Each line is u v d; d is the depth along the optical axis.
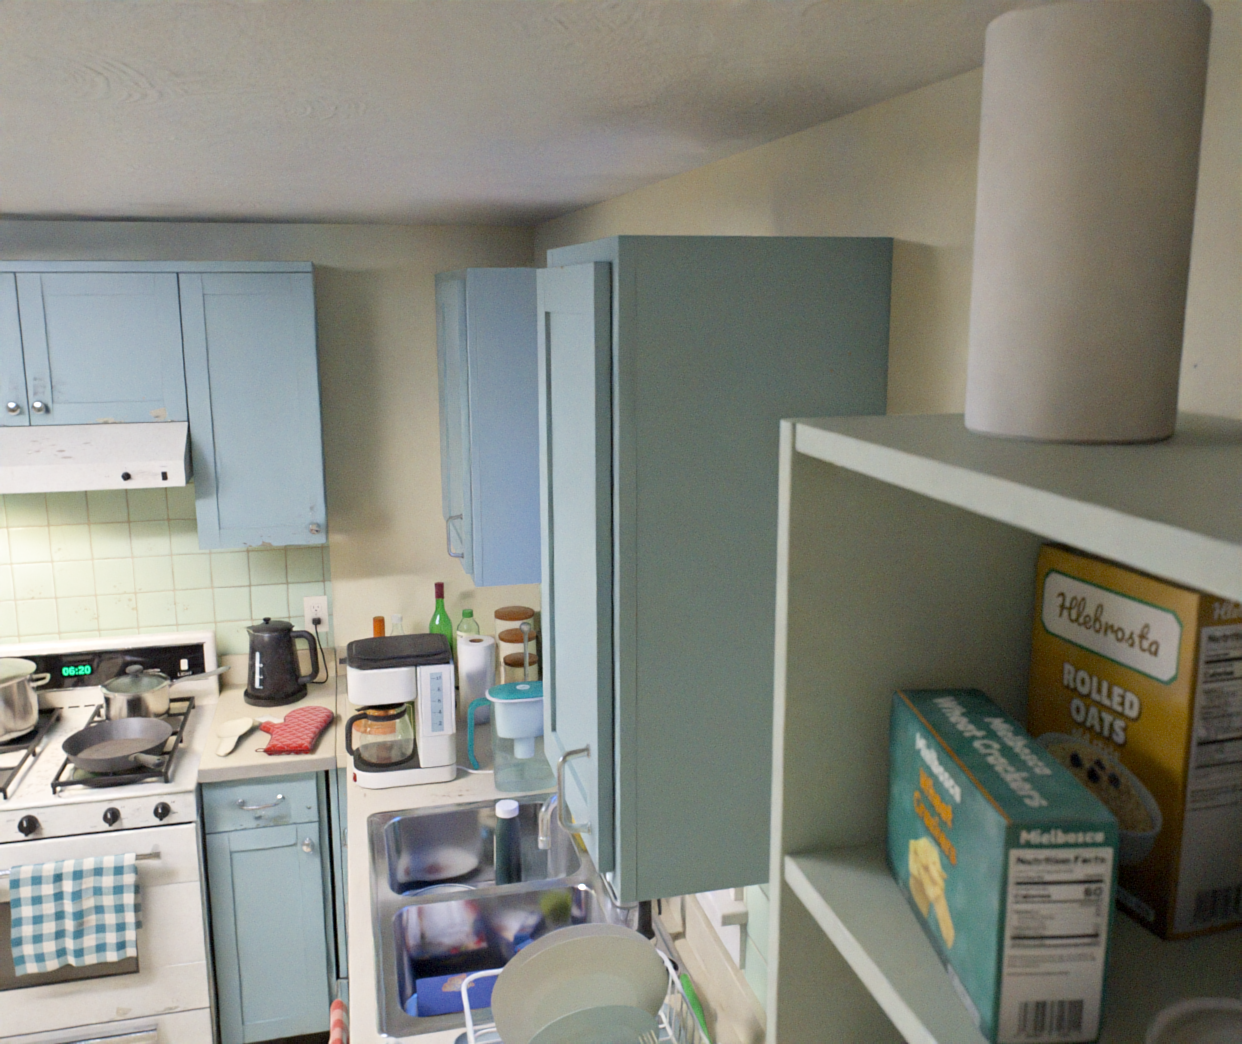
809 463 0.708
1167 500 0.431
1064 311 0.581
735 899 1.746
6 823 2.621
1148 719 0.648
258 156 1.630
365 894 2.165
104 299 2.800
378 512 3.372
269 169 1.800
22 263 2.735
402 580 3.427
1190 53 0.561
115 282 2.792
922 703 0.692
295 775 2.835
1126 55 0.552
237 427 2.931
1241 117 0.718
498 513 2.558
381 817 2.478
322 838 2.901
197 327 2.857
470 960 2.162
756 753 1.245
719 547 1.190
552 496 1.463
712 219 1.742
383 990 1.861
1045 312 0.586
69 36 0.871
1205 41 0.570
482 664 2.989
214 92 1.114
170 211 2.692
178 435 2.857
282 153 1.597
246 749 2.858
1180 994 0.601
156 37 0.876
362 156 1.635
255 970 2.909
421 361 3.324
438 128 1.362
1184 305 0.599
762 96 1.149
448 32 0.863
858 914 0.680
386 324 3.280
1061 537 0.443
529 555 2.593
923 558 0.740
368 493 3.355
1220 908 0.653
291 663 3.181
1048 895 0.542
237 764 2.769
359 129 1.368
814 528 0.717
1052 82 0.567
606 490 1.174
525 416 2.533
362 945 1.995
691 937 1.974
